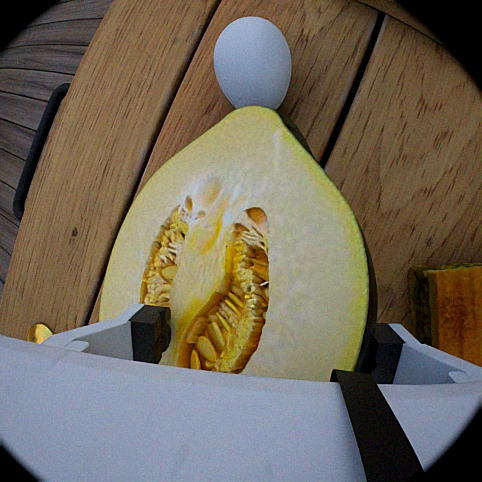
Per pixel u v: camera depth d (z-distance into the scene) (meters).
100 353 0.079
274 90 0.133
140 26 0.195
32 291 0.225
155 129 0.189
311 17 0.154
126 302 0.126
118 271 0.134
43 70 1.099
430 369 0.068
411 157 0.137
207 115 0.175
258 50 0.122
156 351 0.090
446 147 0.131
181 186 0.116
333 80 0.150
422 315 0.123
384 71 0.141
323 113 0.152
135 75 0.194
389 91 0.140
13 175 1.124
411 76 0.136
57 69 1.059
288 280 0.082
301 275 0.080
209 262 0.101
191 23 0.180
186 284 0.106
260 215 0.094
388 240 0.140
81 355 0.053
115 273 0.135
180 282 0.108
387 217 0.140
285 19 0.159
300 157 0.086
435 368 0.067
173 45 0.184
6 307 0.238
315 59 0.153
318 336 0.075
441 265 0.131
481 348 0.099
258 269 0.095
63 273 0.212
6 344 0.053
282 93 0.137
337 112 0.150
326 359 0.072
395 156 0.139
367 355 0.073
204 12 0.178
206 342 0.105
